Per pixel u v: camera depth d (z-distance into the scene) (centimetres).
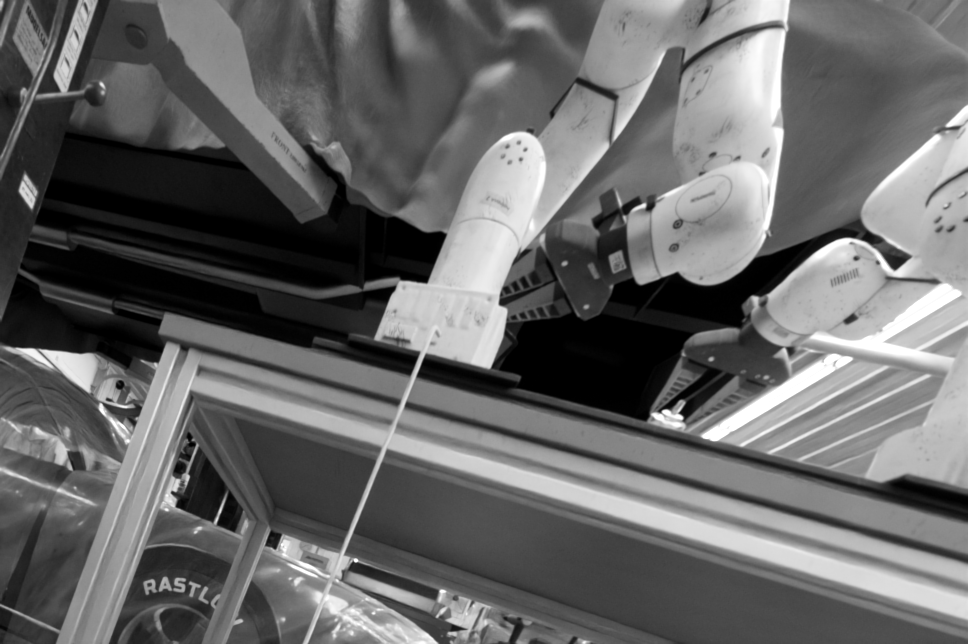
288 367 68.1
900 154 142.3
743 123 60.5
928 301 348.7
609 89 71.3
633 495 60.6
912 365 357.7
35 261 340.5
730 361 88.3
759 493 56.0
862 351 363.4
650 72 69.7
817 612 78.2
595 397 281.8
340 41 185.3
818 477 56.1
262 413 70.2
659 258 65.4
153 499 76.3
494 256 67.3
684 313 205.2
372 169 186.8
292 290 257.0
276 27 193.6
